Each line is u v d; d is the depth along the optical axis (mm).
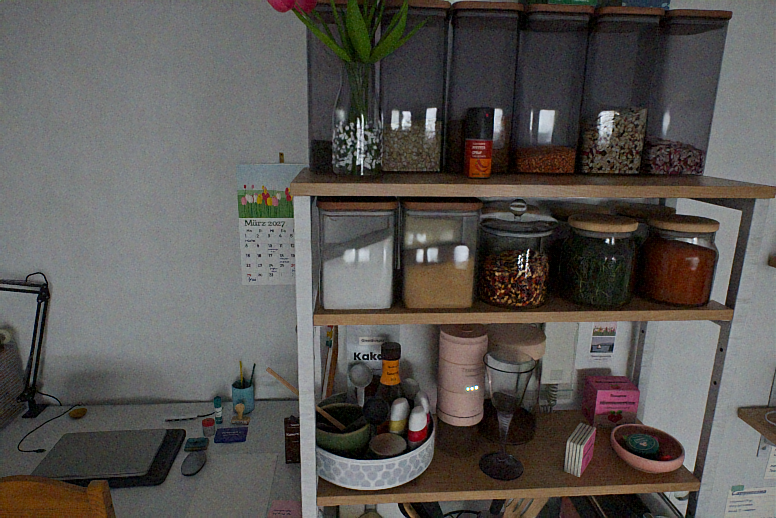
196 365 1939
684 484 764
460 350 764
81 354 1894
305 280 642
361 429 748
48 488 1165
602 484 756
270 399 1997
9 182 1728
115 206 1774
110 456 1566
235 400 1868
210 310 1891
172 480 1531
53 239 1785
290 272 1867
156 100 1701
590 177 730
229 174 1777
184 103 1709
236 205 1805
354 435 741
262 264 1852
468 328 788
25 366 1889
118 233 1797
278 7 555
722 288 946
